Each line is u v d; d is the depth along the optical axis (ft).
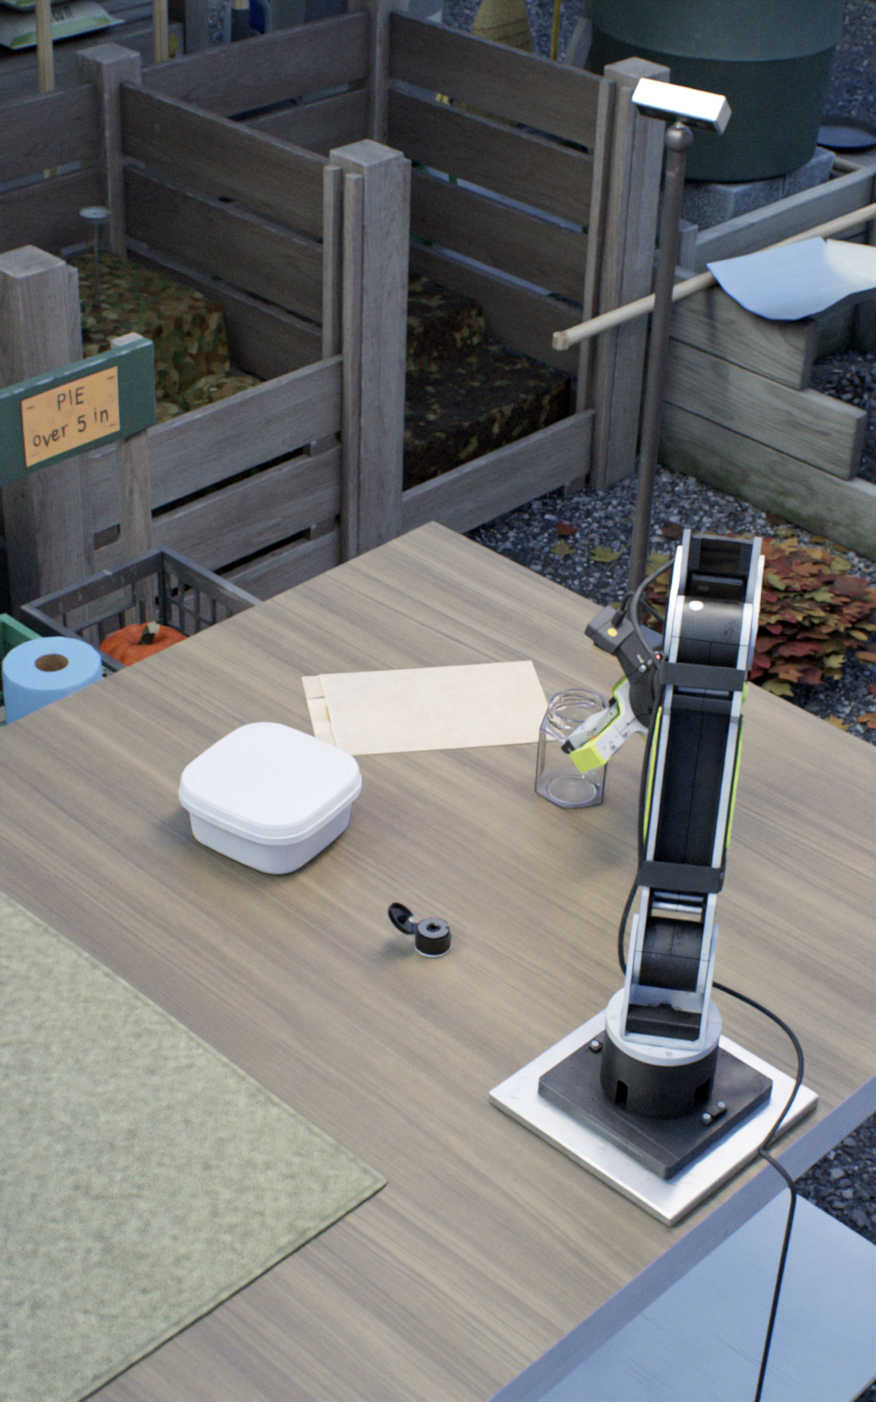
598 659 7.896
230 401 12.147
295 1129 5.899
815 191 15.873
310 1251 5.564
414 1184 5.768
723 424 14.730
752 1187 5.859
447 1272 5.525
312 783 6.826
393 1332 5.360
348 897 6.736
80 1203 5.649
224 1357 5.277
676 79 15.785
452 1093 6.053
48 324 10.817
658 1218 5.688
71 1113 5.914
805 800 7.239
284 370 13.348
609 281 14.114
